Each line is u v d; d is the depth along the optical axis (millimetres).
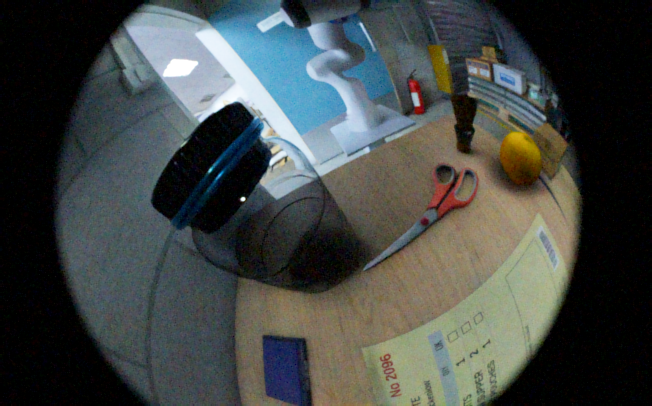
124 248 91
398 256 160
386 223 193
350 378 92
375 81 1114
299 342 138
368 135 600
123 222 100
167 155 214
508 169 91
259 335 173
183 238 204
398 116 579
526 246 54
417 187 195
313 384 98
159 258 145
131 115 116
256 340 169
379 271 161
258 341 167
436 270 125
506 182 105
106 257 54
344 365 106
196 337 128
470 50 614
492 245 93
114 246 74
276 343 145
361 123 614
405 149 248
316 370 112
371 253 180
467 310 78
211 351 132
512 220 83
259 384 111
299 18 162
